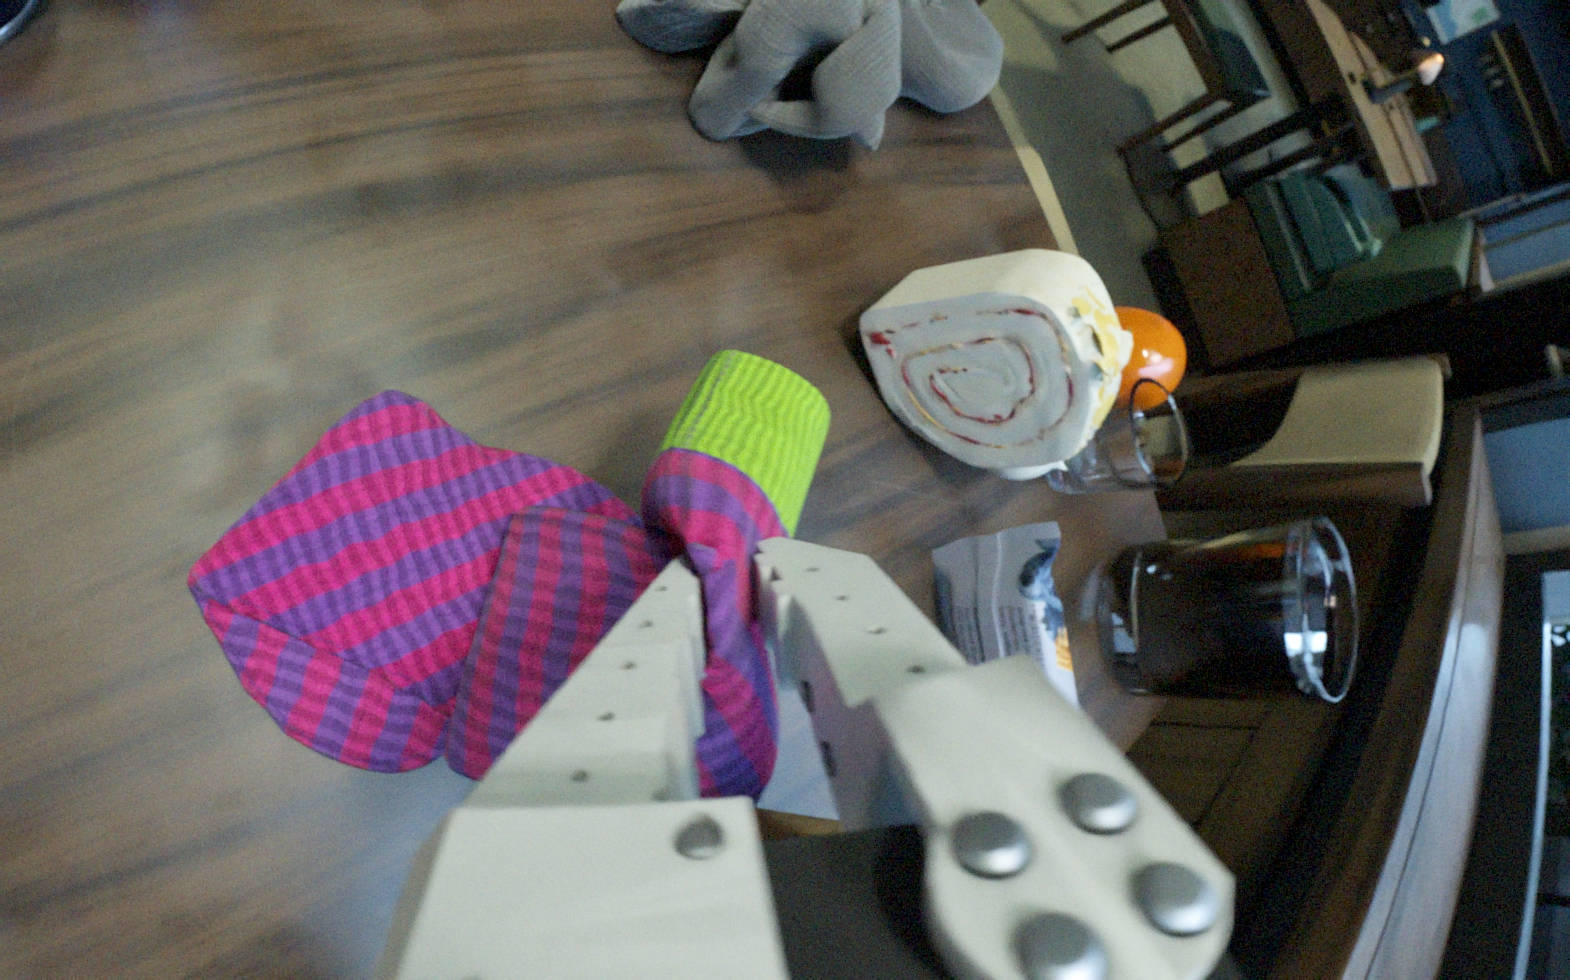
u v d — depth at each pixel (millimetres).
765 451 135
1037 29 1939
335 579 154
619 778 68
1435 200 4637
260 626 149
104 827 122
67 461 130
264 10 167
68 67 134
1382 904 209
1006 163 352
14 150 126
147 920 123
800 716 231
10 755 113
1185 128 2477
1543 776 366
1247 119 3089
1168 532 804
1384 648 384
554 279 209
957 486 287
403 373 181
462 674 171
